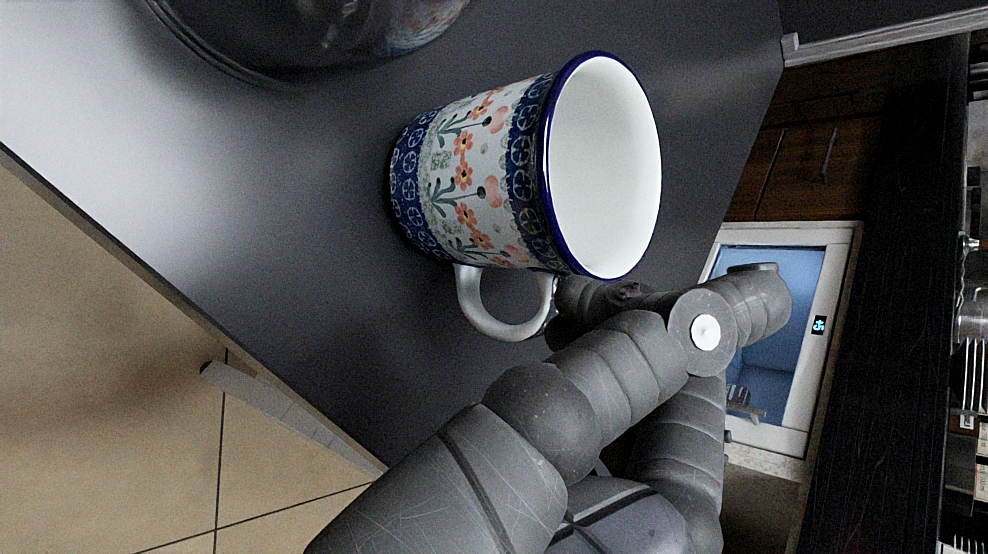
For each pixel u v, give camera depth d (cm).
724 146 55.3
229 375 77.3
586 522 7.7
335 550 7.0
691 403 10.2
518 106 17.6
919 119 109.4
